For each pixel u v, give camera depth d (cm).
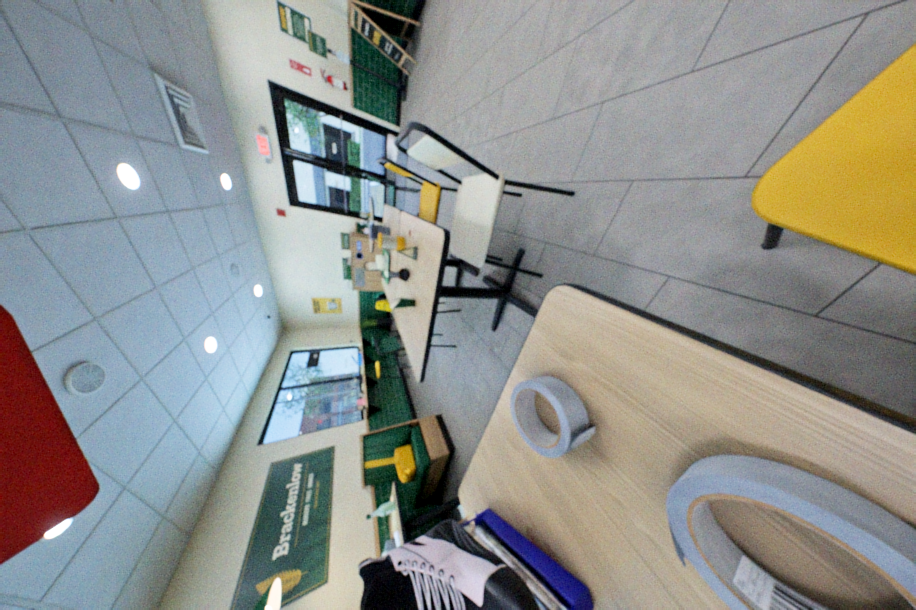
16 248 112.3
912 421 11.9
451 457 249.1
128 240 169.2
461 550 35.4
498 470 46.2
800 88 50.0
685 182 67.7
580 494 29.1
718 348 17.5
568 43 100.6
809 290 50.1
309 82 341.2
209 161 273.1
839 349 47.3
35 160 120.7
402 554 35.9
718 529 17.6
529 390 31.0
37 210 120.5
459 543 37.0
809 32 48.8
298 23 308.3
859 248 25.6
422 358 95.4
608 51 85.7
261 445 299.5
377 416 376.5
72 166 136.8
